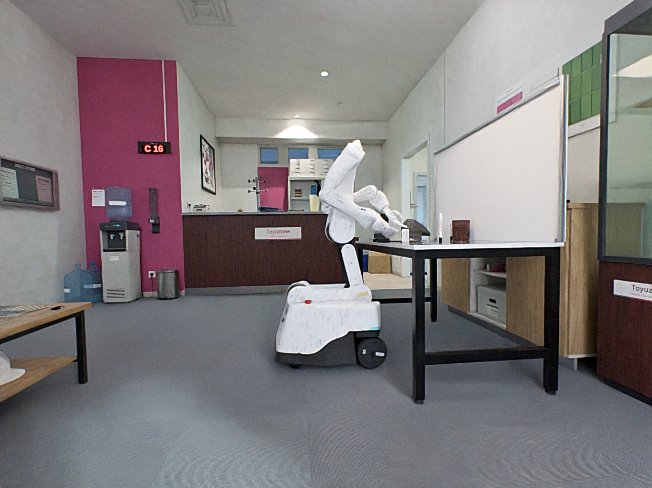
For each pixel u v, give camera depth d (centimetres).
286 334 182.2
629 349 146.3
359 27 355.2
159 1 311.4
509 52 283.3
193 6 318.1
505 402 145.9
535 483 98.5
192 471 106.0
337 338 178.2
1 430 130.6
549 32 239.2
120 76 409.2
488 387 160.3
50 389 165.8
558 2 230.7
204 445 119.1
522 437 120.8
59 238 367.4
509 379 168.7
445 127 404.0
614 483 98.0
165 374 181.8
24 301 318.1
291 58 414.9
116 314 328.5
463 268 279.4
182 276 427.6
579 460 108.1
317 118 628.5
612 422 129.3
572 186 222.3
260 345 227.7
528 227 170.4
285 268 441.1
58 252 365.4
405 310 325.5
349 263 197.7
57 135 367.6
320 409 142.5
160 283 398.4
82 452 116.3
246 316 311.5
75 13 326.0
